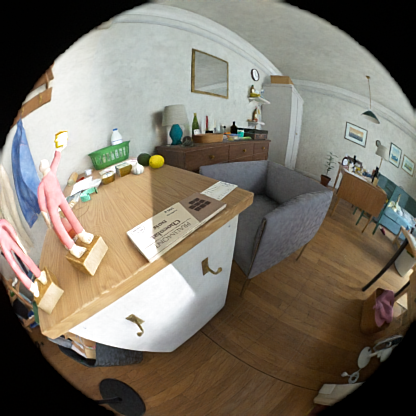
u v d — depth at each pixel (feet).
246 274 2.376
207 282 1.374
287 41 1.957
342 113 5.456
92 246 0.493
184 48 2.145
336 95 4.893
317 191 2.353
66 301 0.290
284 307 2.586
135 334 0.767
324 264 3.436
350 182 4.072
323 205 2.240
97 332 0.448
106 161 2.165
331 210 6.023
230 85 4.384
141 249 0.590
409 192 2.828
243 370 1.459
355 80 2.100
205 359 1.700
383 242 3.594
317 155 8.829
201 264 1.109
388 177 4.502
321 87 5.309
